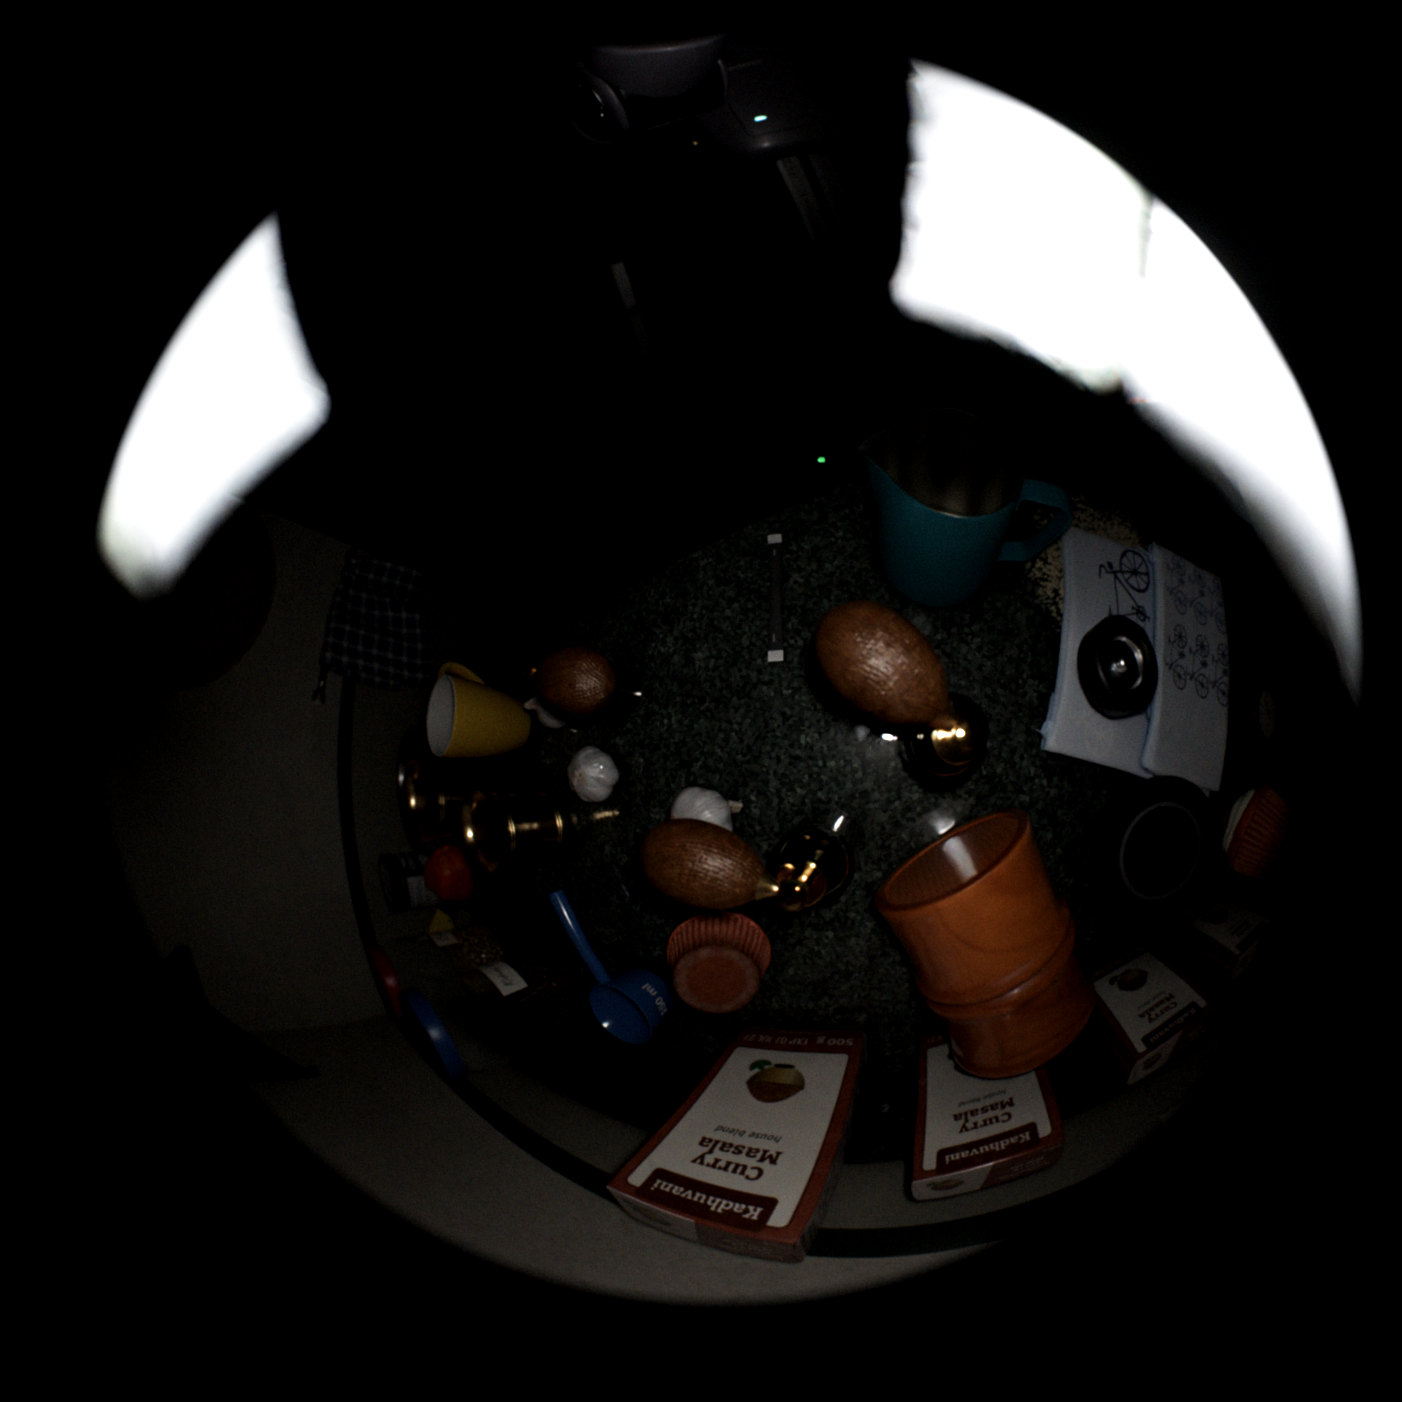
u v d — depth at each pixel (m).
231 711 0.207
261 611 0.284
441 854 0.356
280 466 0.333
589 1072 0.232
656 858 0.147
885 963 0.187
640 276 1.095
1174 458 0.119
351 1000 0.201
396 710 0.558
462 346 0.879
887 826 0.215
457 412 0.971
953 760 0.132
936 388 1.095
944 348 1.100
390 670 0.508
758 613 0.289
